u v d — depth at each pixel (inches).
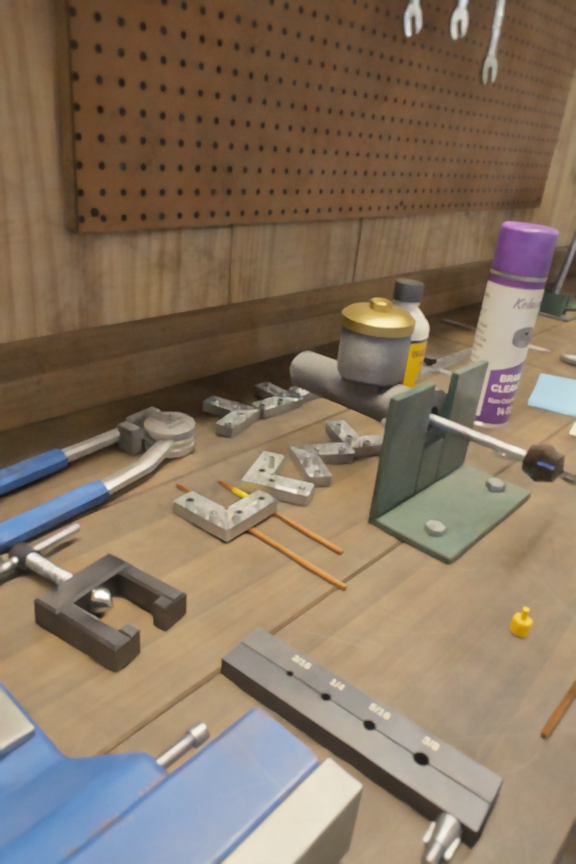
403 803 13.49
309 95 32.37
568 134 59.84
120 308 29.68
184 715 14.95
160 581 17.80
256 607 18.50
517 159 51.82
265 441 28.15
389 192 40.42
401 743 14.17
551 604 19.88
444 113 41.81
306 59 31.37
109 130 25.14
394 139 38.86
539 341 47.11
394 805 13.43
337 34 32.31
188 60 26.61
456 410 24.62
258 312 35.69
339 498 24.40
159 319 30.93
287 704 14.89
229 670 15.87
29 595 18.06
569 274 71.70
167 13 25.19
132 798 5.63
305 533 21.96
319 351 40.17
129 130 25.77
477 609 19.34
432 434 24.62
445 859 12.28
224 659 15.88
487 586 20.39
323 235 38.66
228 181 30.48
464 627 18.56
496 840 12.96
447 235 49.79
